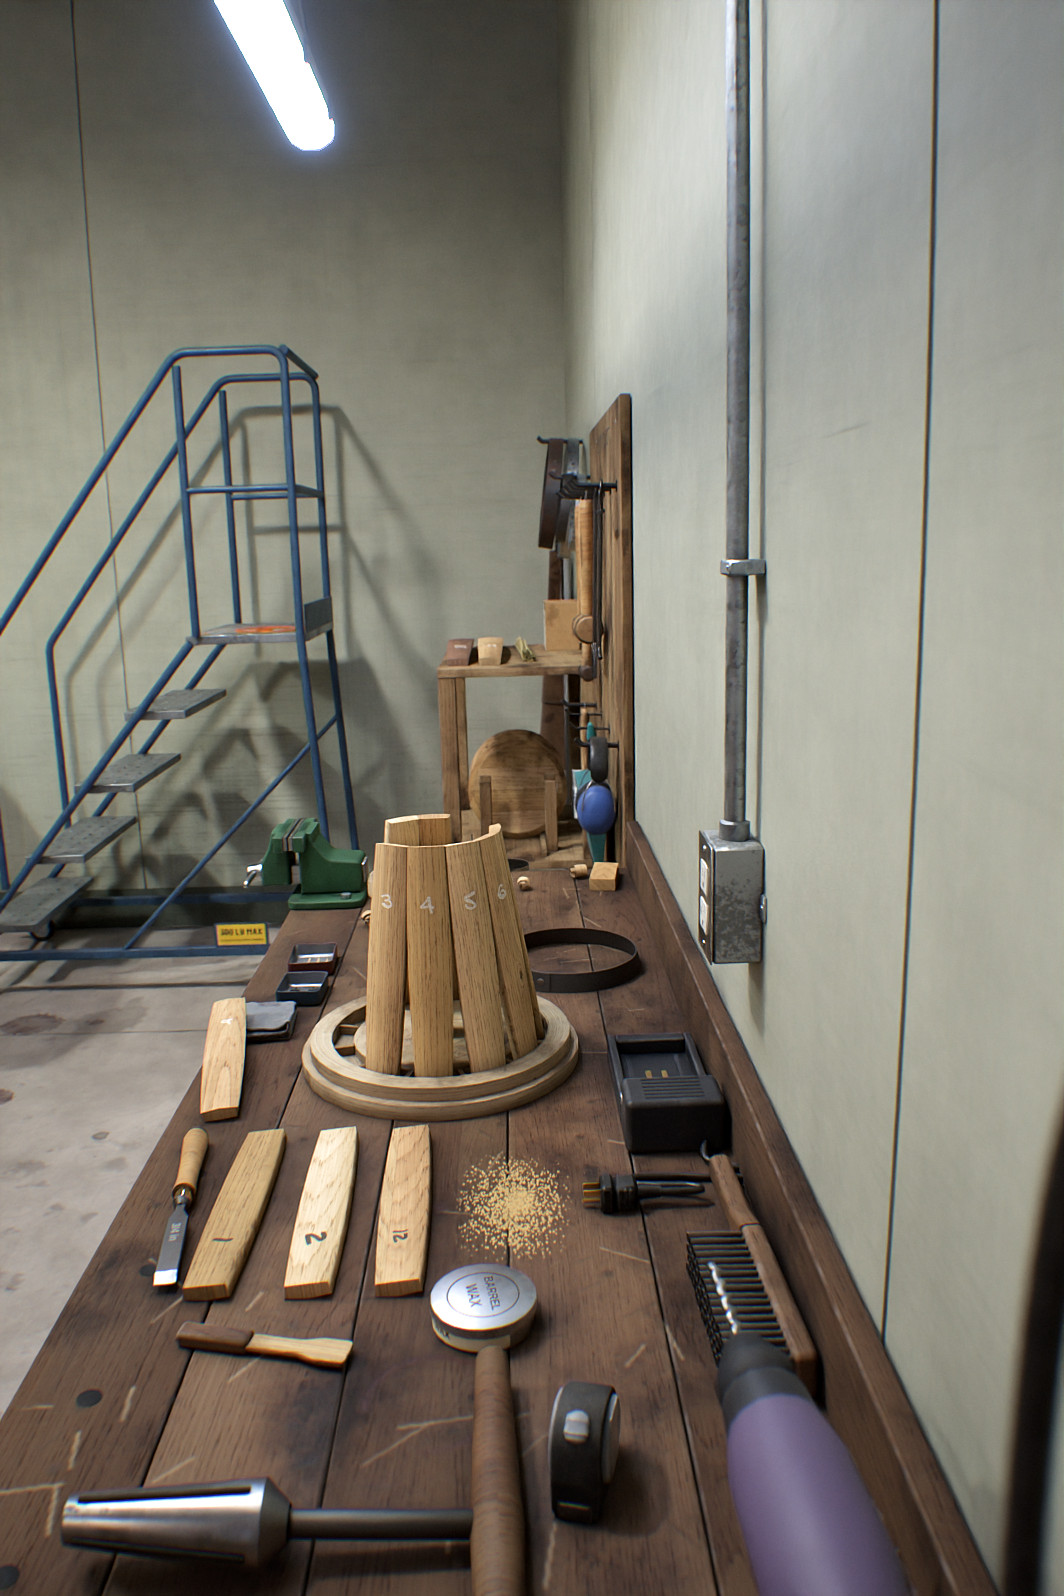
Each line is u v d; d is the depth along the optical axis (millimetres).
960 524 596
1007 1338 560
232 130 4026
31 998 3918
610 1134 1211
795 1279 899
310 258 4126
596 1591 671
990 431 554
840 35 759
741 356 1025
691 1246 953
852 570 789
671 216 1540
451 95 4018
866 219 726
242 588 4372
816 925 914
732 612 1075
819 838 898
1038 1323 172
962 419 587
